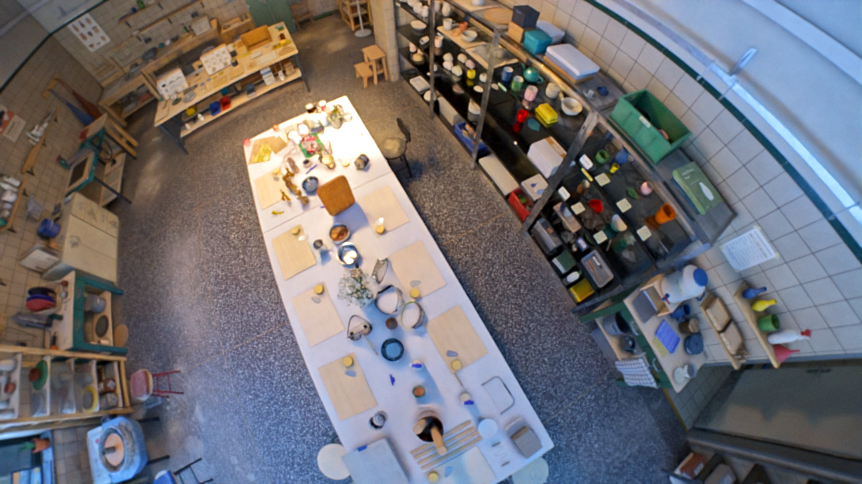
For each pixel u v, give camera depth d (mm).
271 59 3388
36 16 2347
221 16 4363
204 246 3115
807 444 1006
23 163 2068
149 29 3703
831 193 682
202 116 3779
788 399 1377
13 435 1217
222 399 2389
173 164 3743
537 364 2508
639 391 2300
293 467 2141
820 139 663
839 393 1053
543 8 1764
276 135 2754
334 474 1780
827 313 789
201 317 2748
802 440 1053
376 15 3350
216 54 3283
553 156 2143
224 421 2294
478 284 2857
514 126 2465
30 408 1419
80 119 3148
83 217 2585
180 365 2513
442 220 3158
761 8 649
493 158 3201
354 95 4078
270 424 2310
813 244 804
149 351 2559
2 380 1196
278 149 2666
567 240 2382
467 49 2339
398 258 2160
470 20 2609
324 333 1942
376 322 1974
